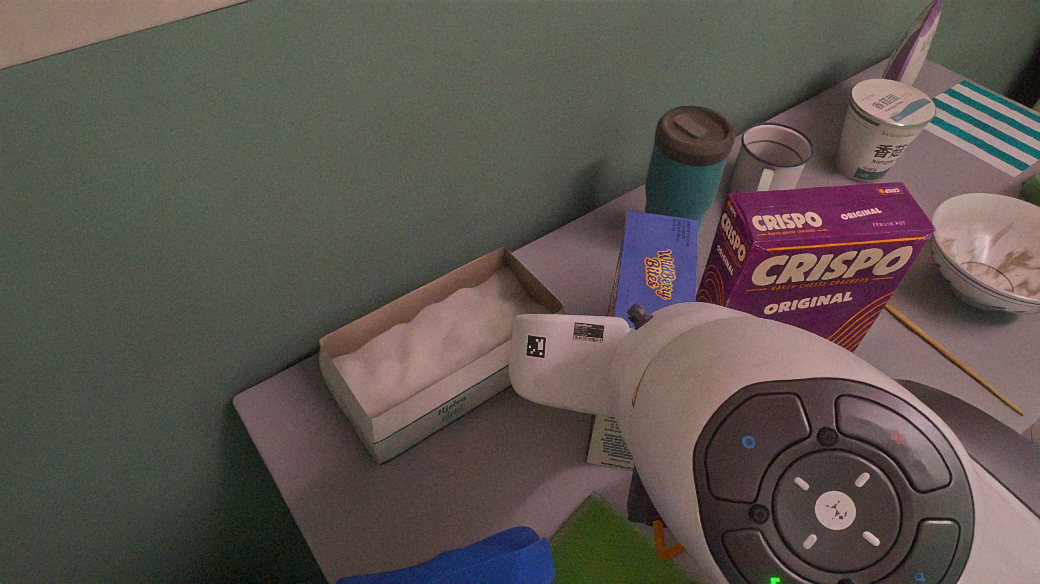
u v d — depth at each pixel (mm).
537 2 611
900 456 173
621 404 299
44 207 461
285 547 958
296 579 1042
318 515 602
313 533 591
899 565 172
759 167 834
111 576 759
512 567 538
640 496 390
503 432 660
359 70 543
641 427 235
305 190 586
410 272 743
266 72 497
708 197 736
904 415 176
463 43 590
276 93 512
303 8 483
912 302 780
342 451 643
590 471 634
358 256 677
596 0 654
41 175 447
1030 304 695
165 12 432
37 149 435
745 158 847
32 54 403
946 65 1358
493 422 667
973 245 809
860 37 1048
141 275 540
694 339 242
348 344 674
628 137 835
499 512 607
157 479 704
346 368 662
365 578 553
